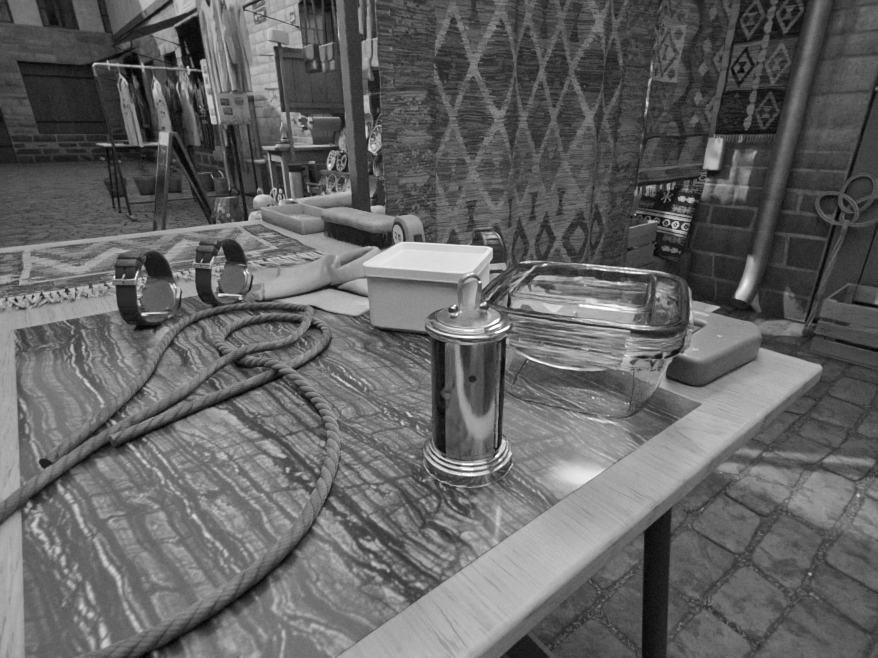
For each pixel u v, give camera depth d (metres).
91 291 0.676
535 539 0.268
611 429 0.362
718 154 2.603
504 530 0.273
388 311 0.522
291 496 0.299
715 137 2.637
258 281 0.714
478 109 1.587
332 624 0.223
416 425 0.368
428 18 1.391
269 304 0.598
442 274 0.485
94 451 0.340
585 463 0.326
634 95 2.063
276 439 0.354
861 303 2.339
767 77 2.369
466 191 1.660
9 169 11.560
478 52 1.530
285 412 0.387
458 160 1.601
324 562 0.254
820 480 1.431
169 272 0.575
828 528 1.266
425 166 1.520
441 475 0.307
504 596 0.236
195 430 0.365
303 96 4.612
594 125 1.900
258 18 6.518
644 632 0.547
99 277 0.706
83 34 13.348
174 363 0.468
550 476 0.314
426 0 1.373
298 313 0.590
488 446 0.306
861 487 1.411
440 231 1.629
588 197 2.003
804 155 2.363
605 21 1.777
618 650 0.976
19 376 0.448
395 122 1.413
